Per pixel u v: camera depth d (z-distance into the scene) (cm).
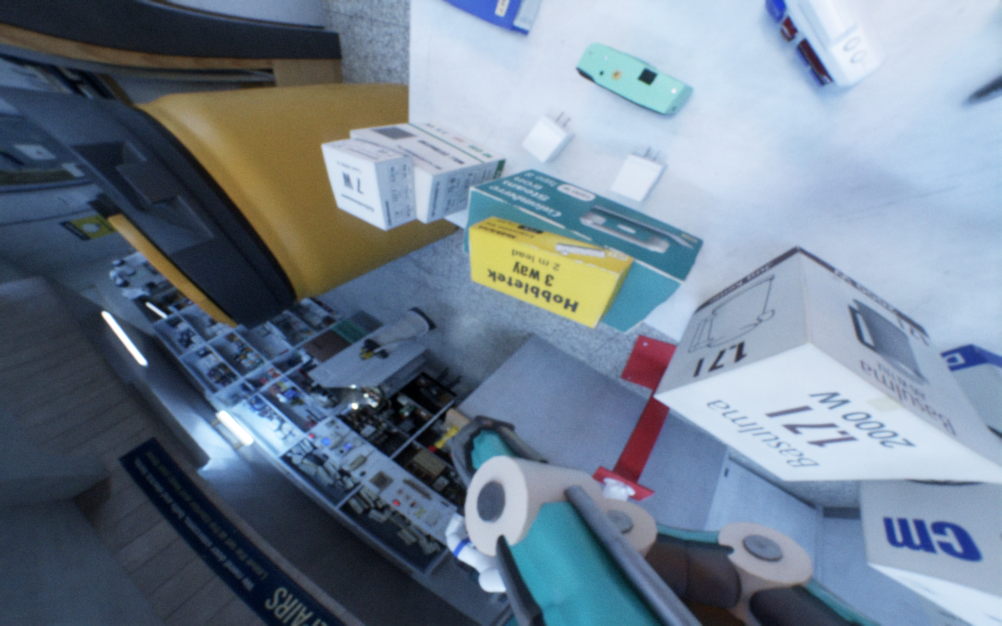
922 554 20.2
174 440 189.0
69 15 67.4
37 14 65.4
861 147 22.6
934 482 22.5
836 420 21.1
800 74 21.5
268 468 286.2
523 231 33.3
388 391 353.9
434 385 355.8
